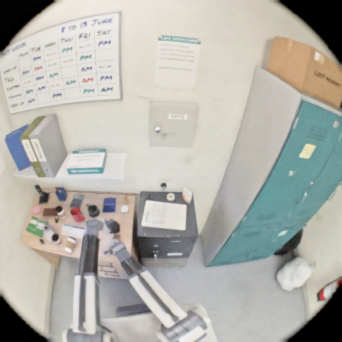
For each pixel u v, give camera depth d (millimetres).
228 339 1142
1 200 899
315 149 649
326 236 1298
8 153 985
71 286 1465
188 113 959
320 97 542
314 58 419
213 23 651
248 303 1427
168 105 938
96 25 624
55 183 1424
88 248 728
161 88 922
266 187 821
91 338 359
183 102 979
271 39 668
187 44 744
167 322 453
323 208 1423
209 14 615
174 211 1353
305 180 800
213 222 1604
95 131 1094
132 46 744
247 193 990
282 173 755
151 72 854
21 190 1171
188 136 1064
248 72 836
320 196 929
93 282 575
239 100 965
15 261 941
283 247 1657
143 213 1340
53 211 1284
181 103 966
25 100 852
